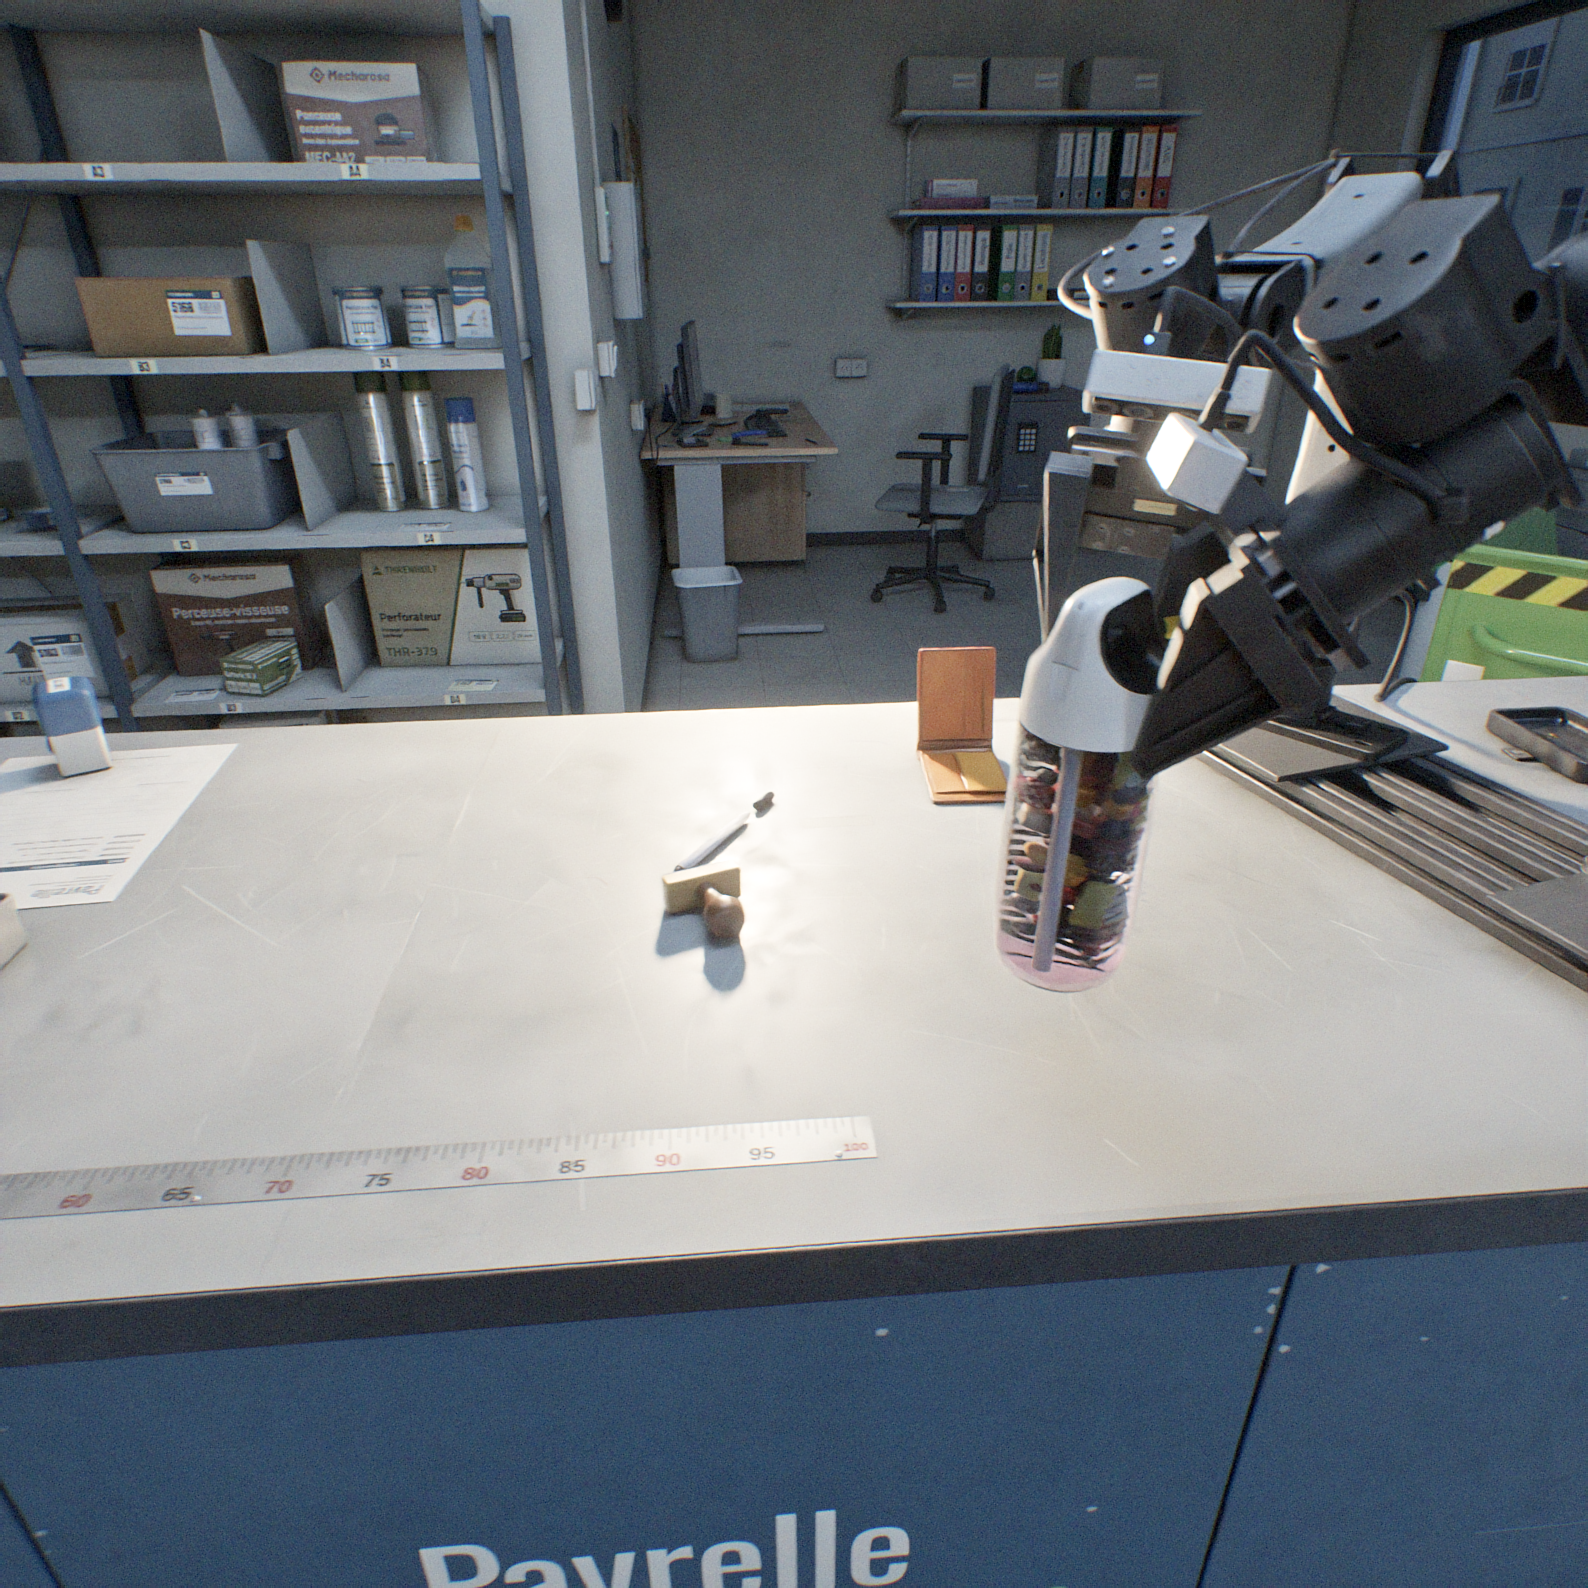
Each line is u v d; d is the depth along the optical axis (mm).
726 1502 620
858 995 677
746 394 5315
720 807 917
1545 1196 529
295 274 2174
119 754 1027
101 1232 515
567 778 972
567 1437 580
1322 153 5044
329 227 2261
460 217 2069
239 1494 579
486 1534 614
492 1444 578
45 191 2128
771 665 3969
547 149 2231
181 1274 493
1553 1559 730
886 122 4837
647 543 4175
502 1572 633
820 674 3876
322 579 2594
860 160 4896
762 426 4315
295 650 2412
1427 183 738
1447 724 1068
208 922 761
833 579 5065
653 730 1072
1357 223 713
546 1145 563
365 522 2265
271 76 2097
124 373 2001
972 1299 557
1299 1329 591
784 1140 564
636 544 3553
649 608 4114
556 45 2151
